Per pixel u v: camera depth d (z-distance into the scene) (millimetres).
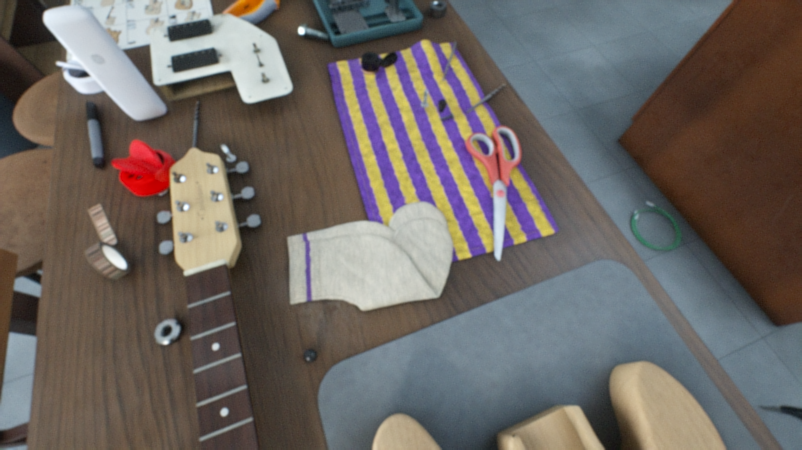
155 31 551
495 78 565
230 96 534
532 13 2069
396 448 287
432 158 482
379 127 506
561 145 1603
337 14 612
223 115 515
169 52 529
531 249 425
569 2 2129
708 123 1237
